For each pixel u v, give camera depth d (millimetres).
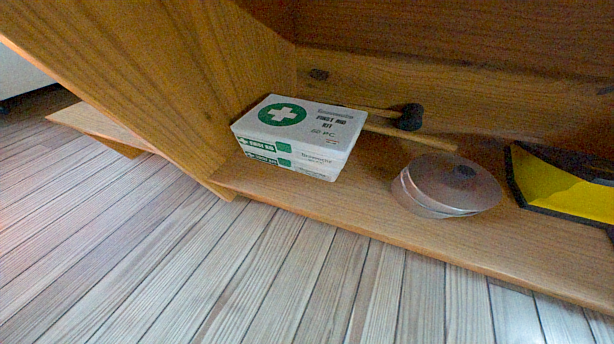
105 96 188
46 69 153
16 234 451
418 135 438
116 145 562
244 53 333
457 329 344
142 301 367
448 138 473
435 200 261
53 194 526
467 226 319
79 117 438
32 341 328
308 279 395
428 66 418
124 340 330
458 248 294
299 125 320
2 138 680
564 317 358
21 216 482
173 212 494
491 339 336
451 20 340
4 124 735
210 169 380
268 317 353
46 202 509
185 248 434
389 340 334
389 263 417
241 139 344
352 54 449
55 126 730
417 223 321
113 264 410
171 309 359
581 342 335
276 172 393
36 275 395
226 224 473
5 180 557
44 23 140
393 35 389
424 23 356
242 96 376
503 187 374
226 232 460
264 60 392
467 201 256
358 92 535
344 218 326
